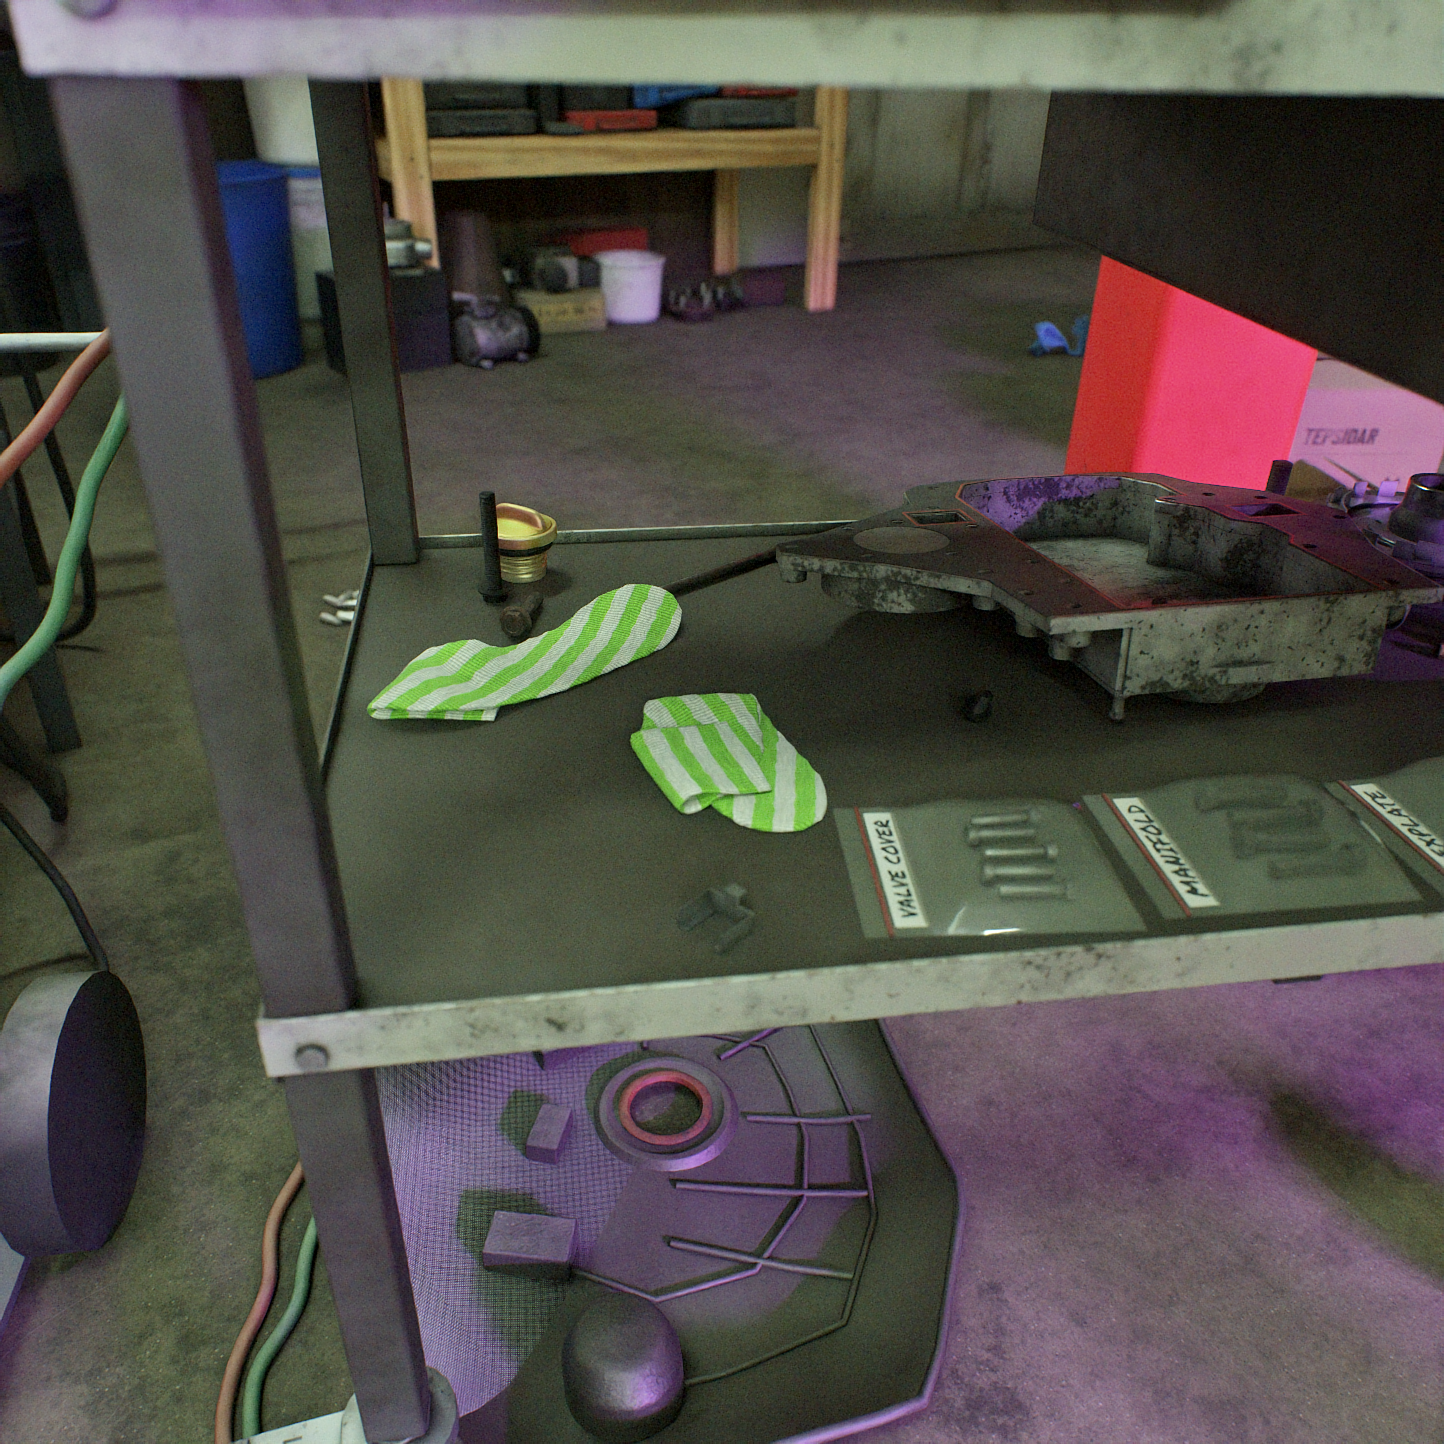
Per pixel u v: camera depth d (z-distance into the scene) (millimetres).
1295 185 537
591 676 737
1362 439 2095
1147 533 915
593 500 2272
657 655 768
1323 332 524
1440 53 356
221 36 308
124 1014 956
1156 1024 1136
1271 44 348
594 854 589
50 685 1447
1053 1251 927
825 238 3577
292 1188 949
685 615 818
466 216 3163
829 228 3568
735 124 3309
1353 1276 915
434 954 526
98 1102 892
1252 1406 828
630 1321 804
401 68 318
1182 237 631
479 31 316
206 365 351
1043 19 335
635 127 3199
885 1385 793
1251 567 813
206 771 1463
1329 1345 867
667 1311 873
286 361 2954
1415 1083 1081
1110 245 708
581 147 3114
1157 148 650
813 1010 520
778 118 3390
